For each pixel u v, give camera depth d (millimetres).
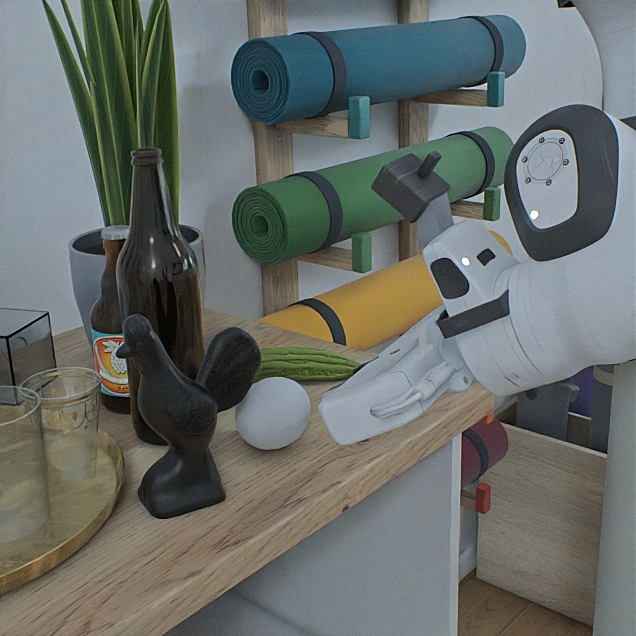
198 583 678
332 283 1589
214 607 1300
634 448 1187
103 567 689
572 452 1887
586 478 1883
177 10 1226
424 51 1393
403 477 1052
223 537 721
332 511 790
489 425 1847
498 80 1511
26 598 657
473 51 1489
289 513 750
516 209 640
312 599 1219
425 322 715
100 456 842
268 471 816
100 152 998
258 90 1237
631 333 595
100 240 1097
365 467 818
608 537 1265
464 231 680
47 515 751
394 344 765
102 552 708
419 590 1085
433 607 1078
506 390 674
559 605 2016
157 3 996
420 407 659
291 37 1226
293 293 1474
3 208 1090
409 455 867
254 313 1455
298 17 1400
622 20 726
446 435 913
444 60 1432
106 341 906
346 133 1283
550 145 631
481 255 671
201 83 1281
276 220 1255
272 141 1371
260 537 723
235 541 715
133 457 849
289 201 1250
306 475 807
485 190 1582
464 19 1526
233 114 1338
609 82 746
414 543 1069
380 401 656
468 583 2132
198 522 743
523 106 1965
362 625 1168
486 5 1782
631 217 596
